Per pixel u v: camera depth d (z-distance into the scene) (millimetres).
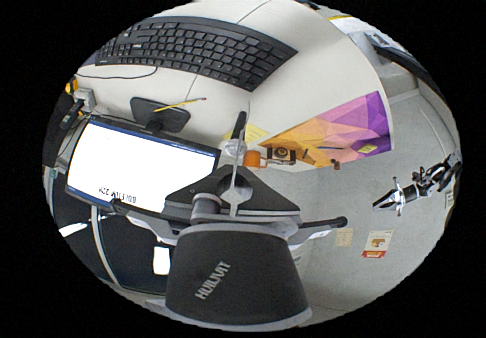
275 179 860
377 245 427
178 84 212
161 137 310
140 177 260
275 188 837
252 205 79
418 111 314
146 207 252
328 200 1003
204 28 63
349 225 734
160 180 294
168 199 66
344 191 906
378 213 575
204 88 236
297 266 730
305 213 943
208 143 541
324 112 286
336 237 766
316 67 153
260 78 191
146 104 251
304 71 171
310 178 1106
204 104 295
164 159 310
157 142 302
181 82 207
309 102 261
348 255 570
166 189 299
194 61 136
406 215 355
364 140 375
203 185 92
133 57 75
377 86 137
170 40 71
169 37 62
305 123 350
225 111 327
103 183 183
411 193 143
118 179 217
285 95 251
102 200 169
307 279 661
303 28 62
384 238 416
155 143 298
